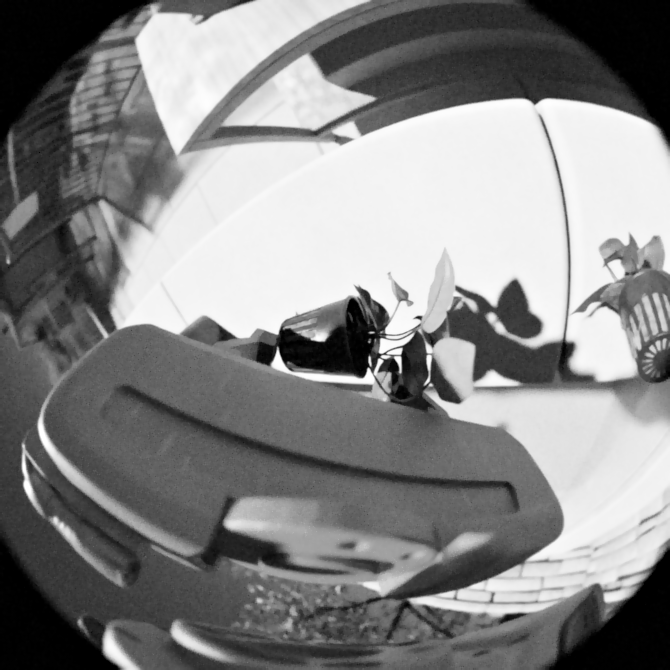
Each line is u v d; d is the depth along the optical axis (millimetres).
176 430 55
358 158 144
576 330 136
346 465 63
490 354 195
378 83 296
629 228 64
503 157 99
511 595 684
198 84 142
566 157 72
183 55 103
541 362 171
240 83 141
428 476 66
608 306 107
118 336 70
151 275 1563
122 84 423
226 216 883
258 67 124
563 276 122
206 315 380
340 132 518
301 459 63
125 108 578
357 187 160
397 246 177
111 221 1416
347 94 336
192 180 820
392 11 58
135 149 791
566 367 159
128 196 1088
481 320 181
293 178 174
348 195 167
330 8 57
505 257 141
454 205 138
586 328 129
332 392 91
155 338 79
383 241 180
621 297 70
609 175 55
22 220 420
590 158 59
